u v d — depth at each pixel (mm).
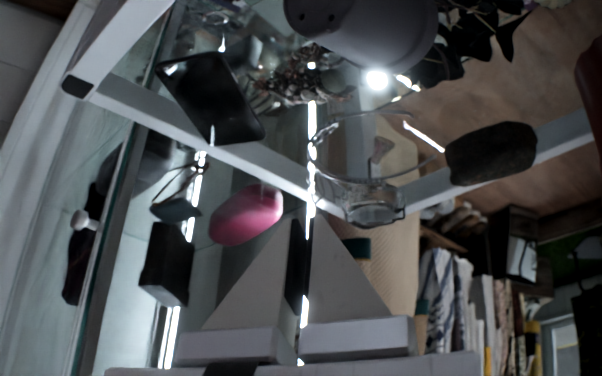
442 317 1495
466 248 2296
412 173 1025
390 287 882
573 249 2191
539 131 528
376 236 898
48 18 1443
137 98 569
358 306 128
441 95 1588
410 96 1626
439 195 648
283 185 680
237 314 142
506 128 472
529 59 1322
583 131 469
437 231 2186
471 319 1609
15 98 1223
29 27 1321
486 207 2224
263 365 128
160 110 583
